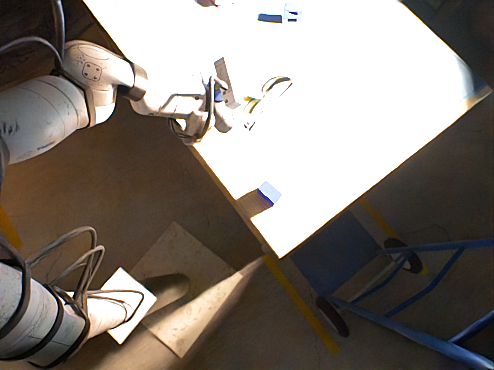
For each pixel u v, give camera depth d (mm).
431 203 1586
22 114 294
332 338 1408
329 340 1405
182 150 1636
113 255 1485
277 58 794
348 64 793
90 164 1604
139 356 1373
